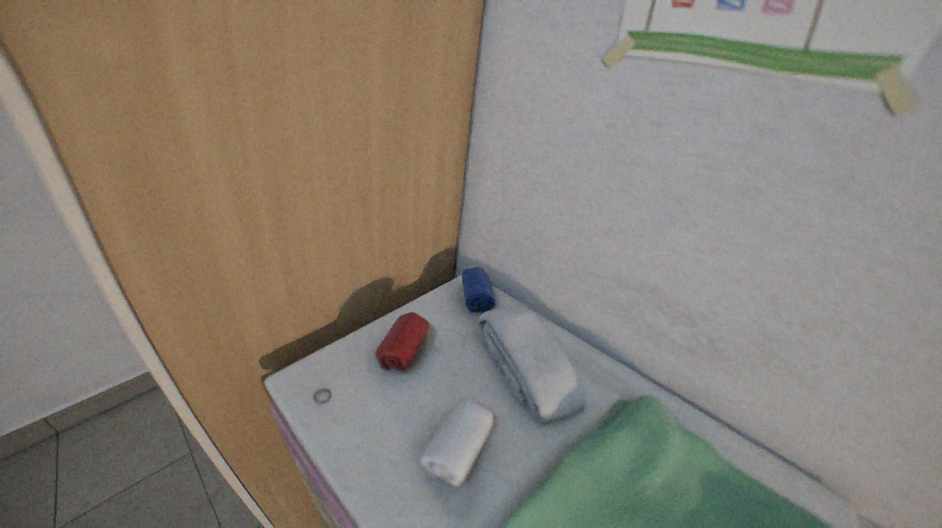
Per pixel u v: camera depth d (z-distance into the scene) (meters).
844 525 0.342
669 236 0.457
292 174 0.415
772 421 0.428
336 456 0.379
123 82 0.253
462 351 0.546
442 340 0.562
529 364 0.468
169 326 0.371
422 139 0.551
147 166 0.294
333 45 0.380
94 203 0.272
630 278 0.518
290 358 0.537
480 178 0.661
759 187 0.365
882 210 0.290
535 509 0.319
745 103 0.347
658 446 0.376
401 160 0.538
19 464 0.938
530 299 0.676
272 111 0.364
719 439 0.443
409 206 0.596
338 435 0.401
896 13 0.241
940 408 0.298
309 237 0.473
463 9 0.491
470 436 0.369
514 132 0.574
